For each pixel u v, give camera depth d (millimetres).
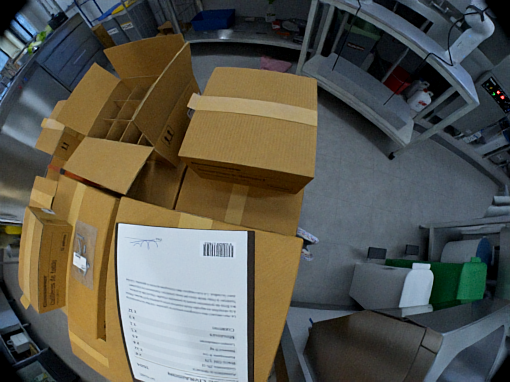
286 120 346
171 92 341
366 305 666
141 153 356
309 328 519
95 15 944
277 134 338
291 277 197
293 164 324
